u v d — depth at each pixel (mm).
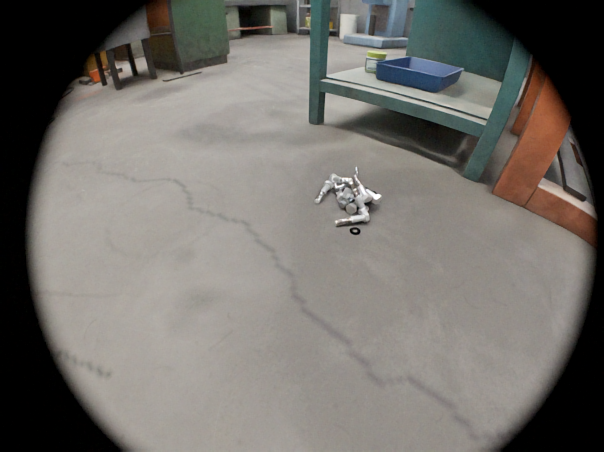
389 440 297
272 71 1772
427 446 290
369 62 982
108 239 537
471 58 1203
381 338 399
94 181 710
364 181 726
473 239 567
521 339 392
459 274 494
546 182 625
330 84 879
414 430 305
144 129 991
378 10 3070
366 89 823
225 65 1976
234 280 472
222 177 723
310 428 308
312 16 760
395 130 1009
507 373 353
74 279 454
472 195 696
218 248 528
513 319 420
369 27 3103
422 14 1216
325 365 368
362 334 404
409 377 356
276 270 491
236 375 353
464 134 1027
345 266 503
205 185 693
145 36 1468
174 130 974
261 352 379
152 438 284
